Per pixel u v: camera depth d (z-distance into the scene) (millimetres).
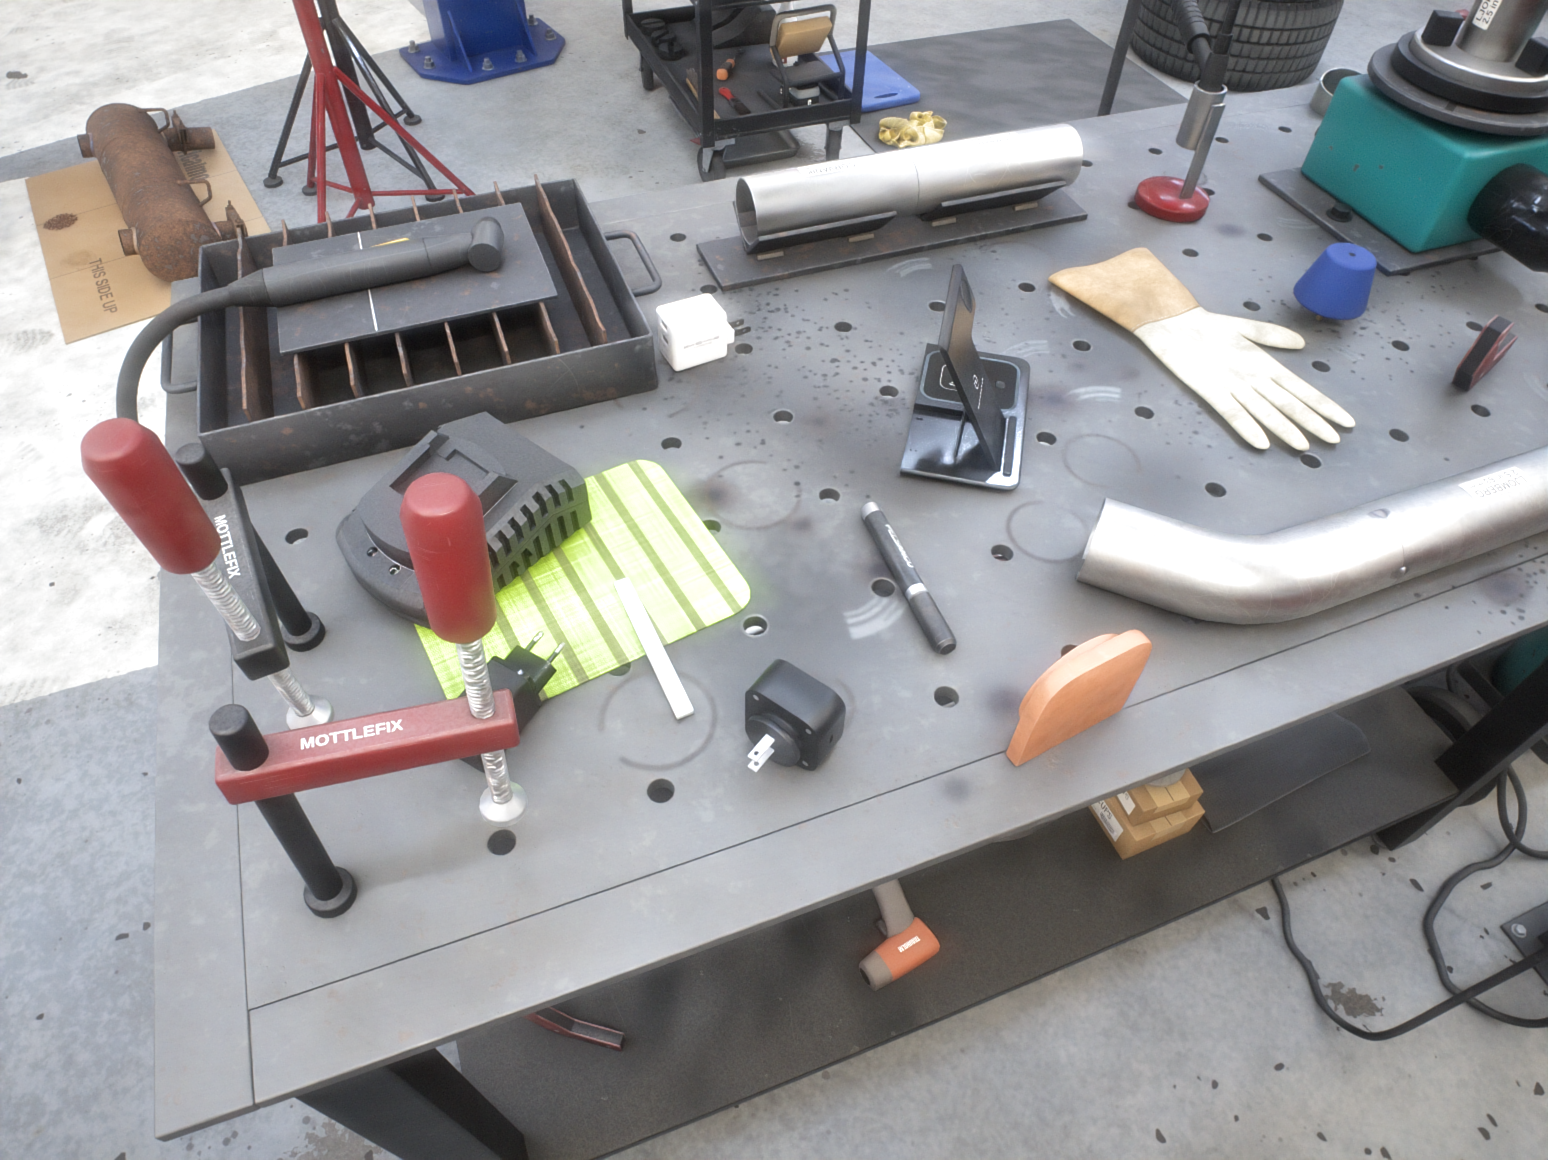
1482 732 1277
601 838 580
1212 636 684
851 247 980
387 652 664
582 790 600
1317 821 1304
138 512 386
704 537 734
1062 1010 1355
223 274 906
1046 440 826
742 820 589
